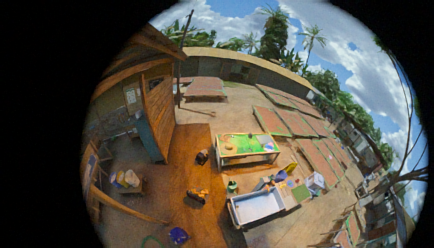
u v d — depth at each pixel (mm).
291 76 11482
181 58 1493
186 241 1479
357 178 5774
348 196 4010
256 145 2924
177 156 2624
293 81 11956
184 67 6300
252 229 2148
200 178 2519
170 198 1902
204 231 1782
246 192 2716
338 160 4914
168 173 2227
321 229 2538
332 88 20874
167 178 2141
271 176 2953
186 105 4331
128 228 838
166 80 1609
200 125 3711
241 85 9211
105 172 951
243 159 3038
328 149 5181
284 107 8063
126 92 1119
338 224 2789
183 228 1634
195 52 5617
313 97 16653
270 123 4439
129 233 781
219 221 2044
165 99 1911
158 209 1603
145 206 1455
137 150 2082
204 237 1696
